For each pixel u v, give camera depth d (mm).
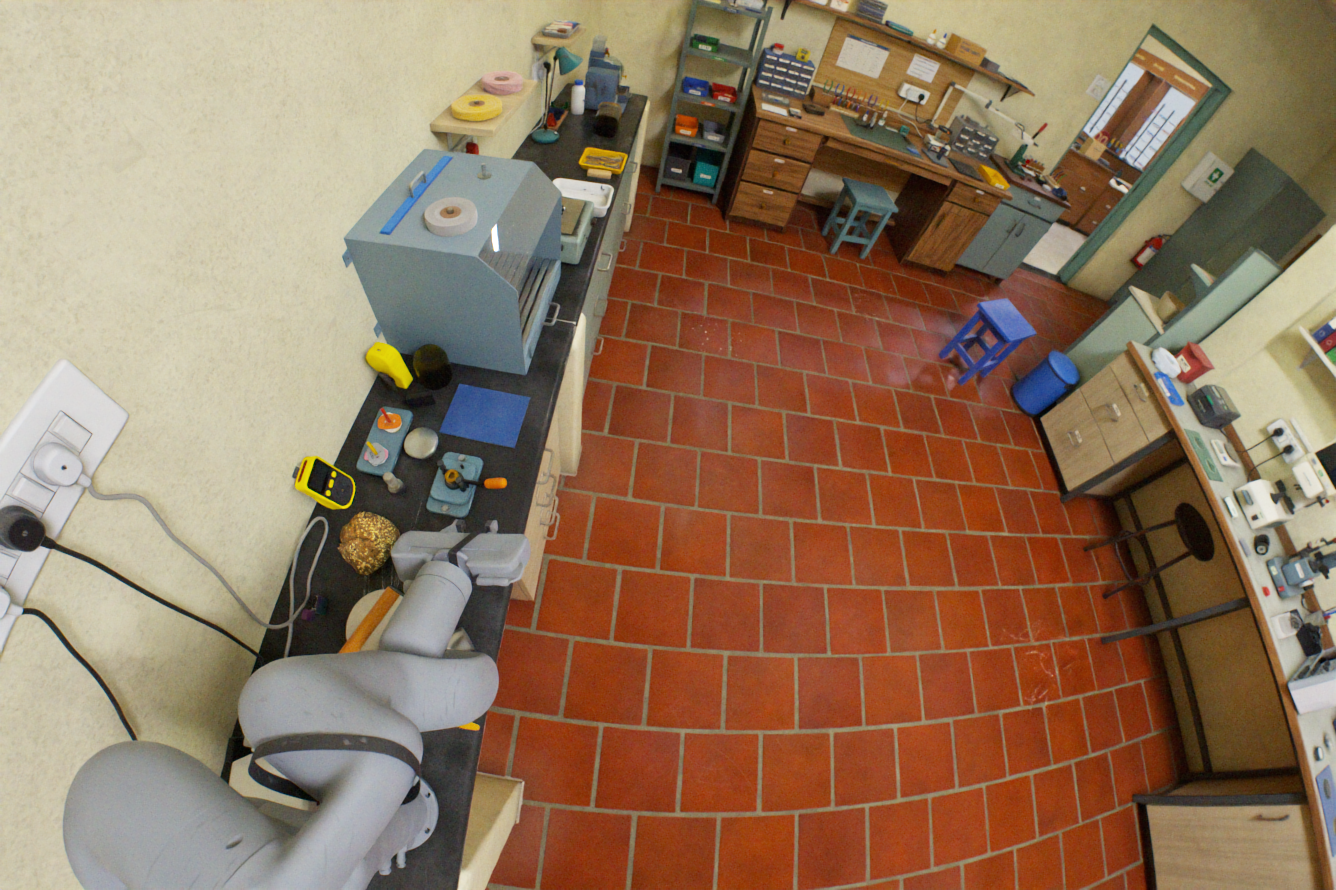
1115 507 2154
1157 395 1624
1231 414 1446
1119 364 1876
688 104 2871
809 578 1672
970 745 1335
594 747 1209
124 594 345
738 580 1627
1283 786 755
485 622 720
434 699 378
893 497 1957
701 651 1451
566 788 1119
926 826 1149
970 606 1688
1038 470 2220
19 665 205
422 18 776
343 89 624
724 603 1564
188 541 453
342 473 765
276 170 532
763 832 1114
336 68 589
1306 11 1385
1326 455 982
